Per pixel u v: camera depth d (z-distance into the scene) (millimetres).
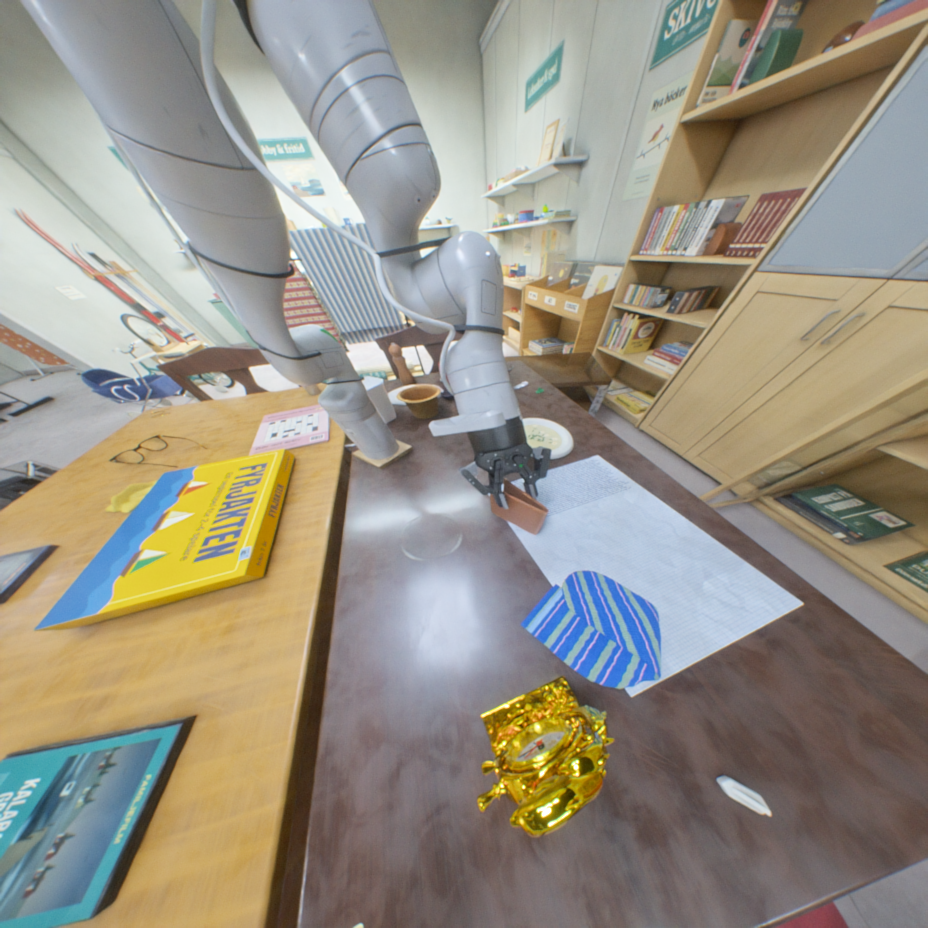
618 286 1481
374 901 197
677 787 226
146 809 227
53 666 325
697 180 1144
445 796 232
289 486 548
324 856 213
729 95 838
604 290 1648
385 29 2212
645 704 266
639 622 308
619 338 1656
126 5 122
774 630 305
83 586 364
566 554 396
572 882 197
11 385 3500
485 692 283
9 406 2900
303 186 2847
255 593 377
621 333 1626
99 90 143
